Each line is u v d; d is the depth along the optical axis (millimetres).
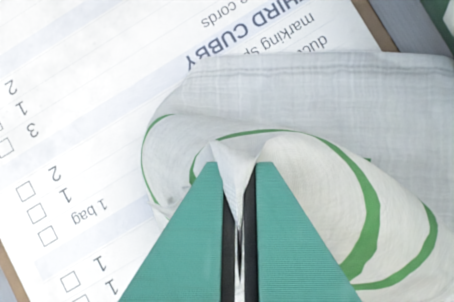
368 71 337
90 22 368
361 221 175
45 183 365
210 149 137
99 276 355
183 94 345
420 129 330
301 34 347
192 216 113
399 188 221
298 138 142
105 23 367
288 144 137
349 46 342
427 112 328
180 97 343
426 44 339
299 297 98
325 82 341
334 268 103
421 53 339
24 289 363
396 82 333
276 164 132
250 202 118
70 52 369
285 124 342
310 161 143
